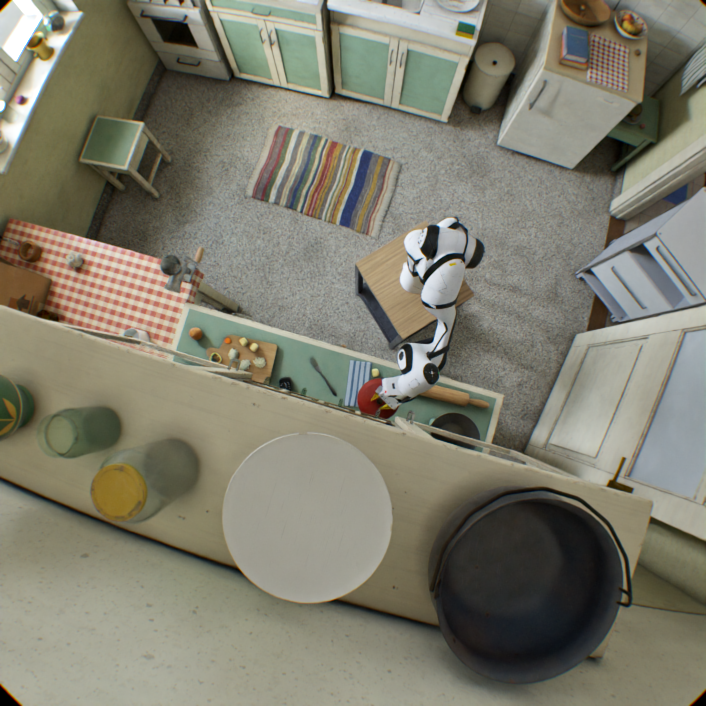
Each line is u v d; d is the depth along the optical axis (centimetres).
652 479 149.6
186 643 53.6
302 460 69.4
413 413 127.9
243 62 260.0
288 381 180.0
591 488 78.2
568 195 278.8
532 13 223.2
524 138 257.0
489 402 181.5
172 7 216.3
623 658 78.5
